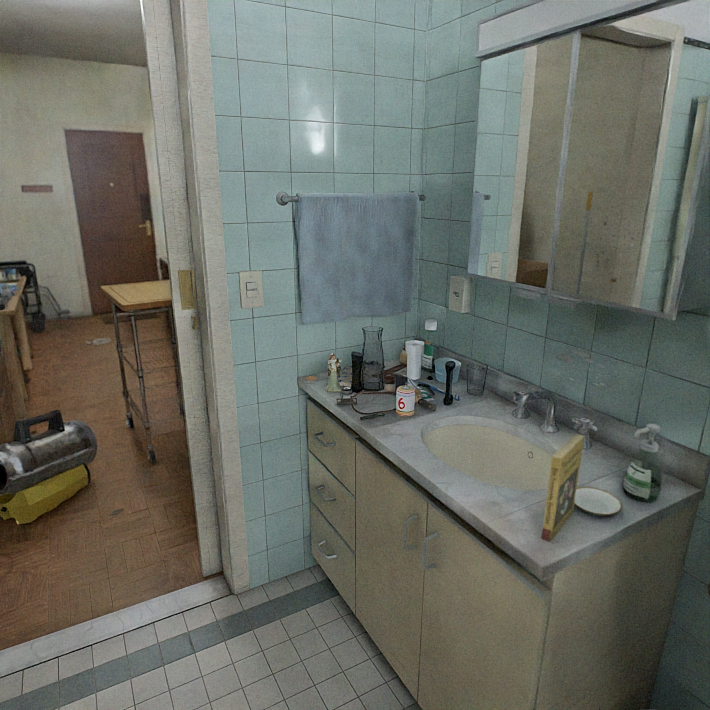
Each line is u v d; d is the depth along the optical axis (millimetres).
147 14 1456
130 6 3917
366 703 1547
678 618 1250
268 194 1619
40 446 2399
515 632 1039
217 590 1980
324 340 1857
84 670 1649
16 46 4997
